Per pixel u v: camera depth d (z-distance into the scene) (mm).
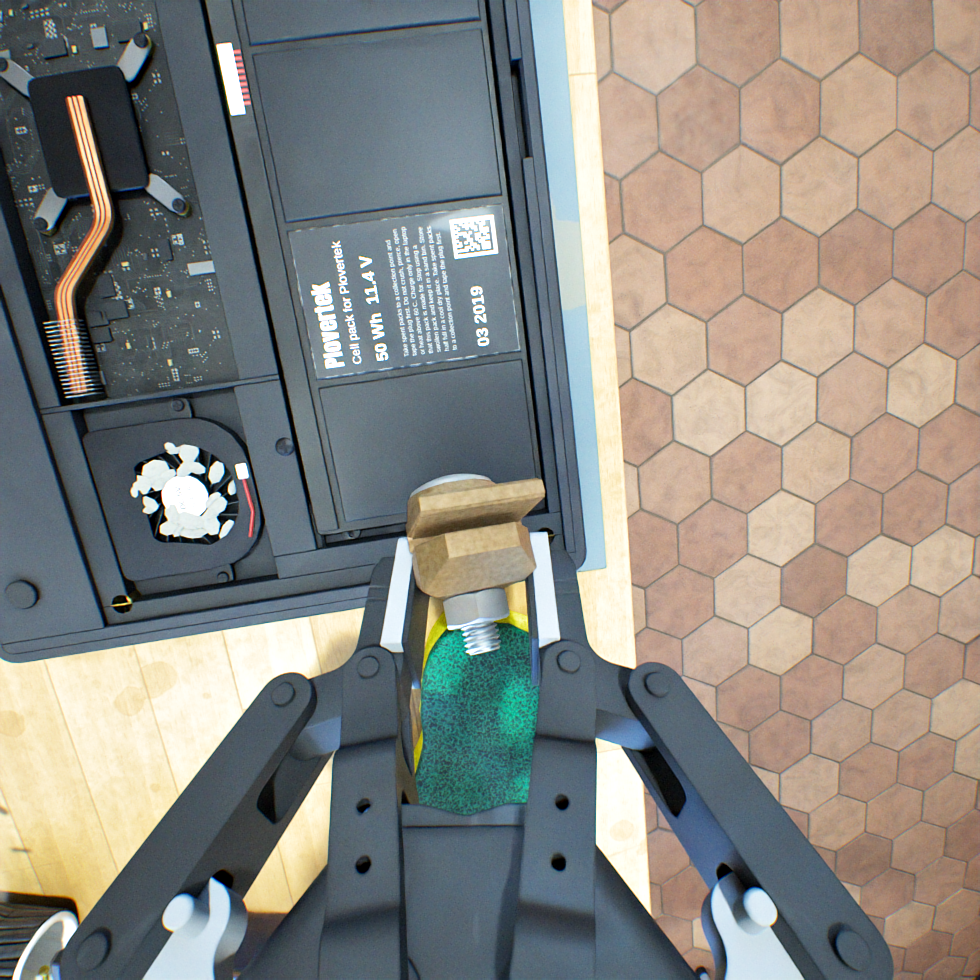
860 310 1059
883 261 1042
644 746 118
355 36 181
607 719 116
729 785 97
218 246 190
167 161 190
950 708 1289
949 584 1213
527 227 198
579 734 106
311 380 204
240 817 101
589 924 78
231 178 186
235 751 107
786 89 959
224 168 185
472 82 186
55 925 270
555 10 205
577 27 209
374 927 79
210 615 216
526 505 131
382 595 141
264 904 284
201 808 99
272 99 182
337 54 181
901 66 967
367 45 181
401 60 183
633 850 298
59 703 250
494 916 85
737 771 99
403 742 126
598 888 87
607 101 938
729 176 983
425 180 192
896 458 1134
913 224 1032
